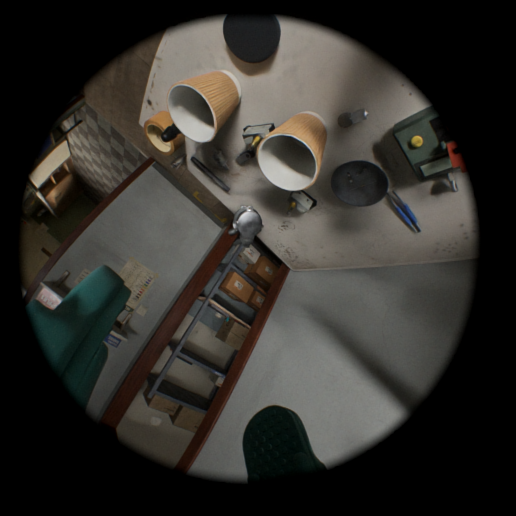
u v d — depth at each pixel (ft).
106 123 6.234
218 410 2.084
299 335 2.064
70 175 11.398
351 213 1.501
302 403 1.562
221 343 7.264
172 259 6.684
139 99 4.740
